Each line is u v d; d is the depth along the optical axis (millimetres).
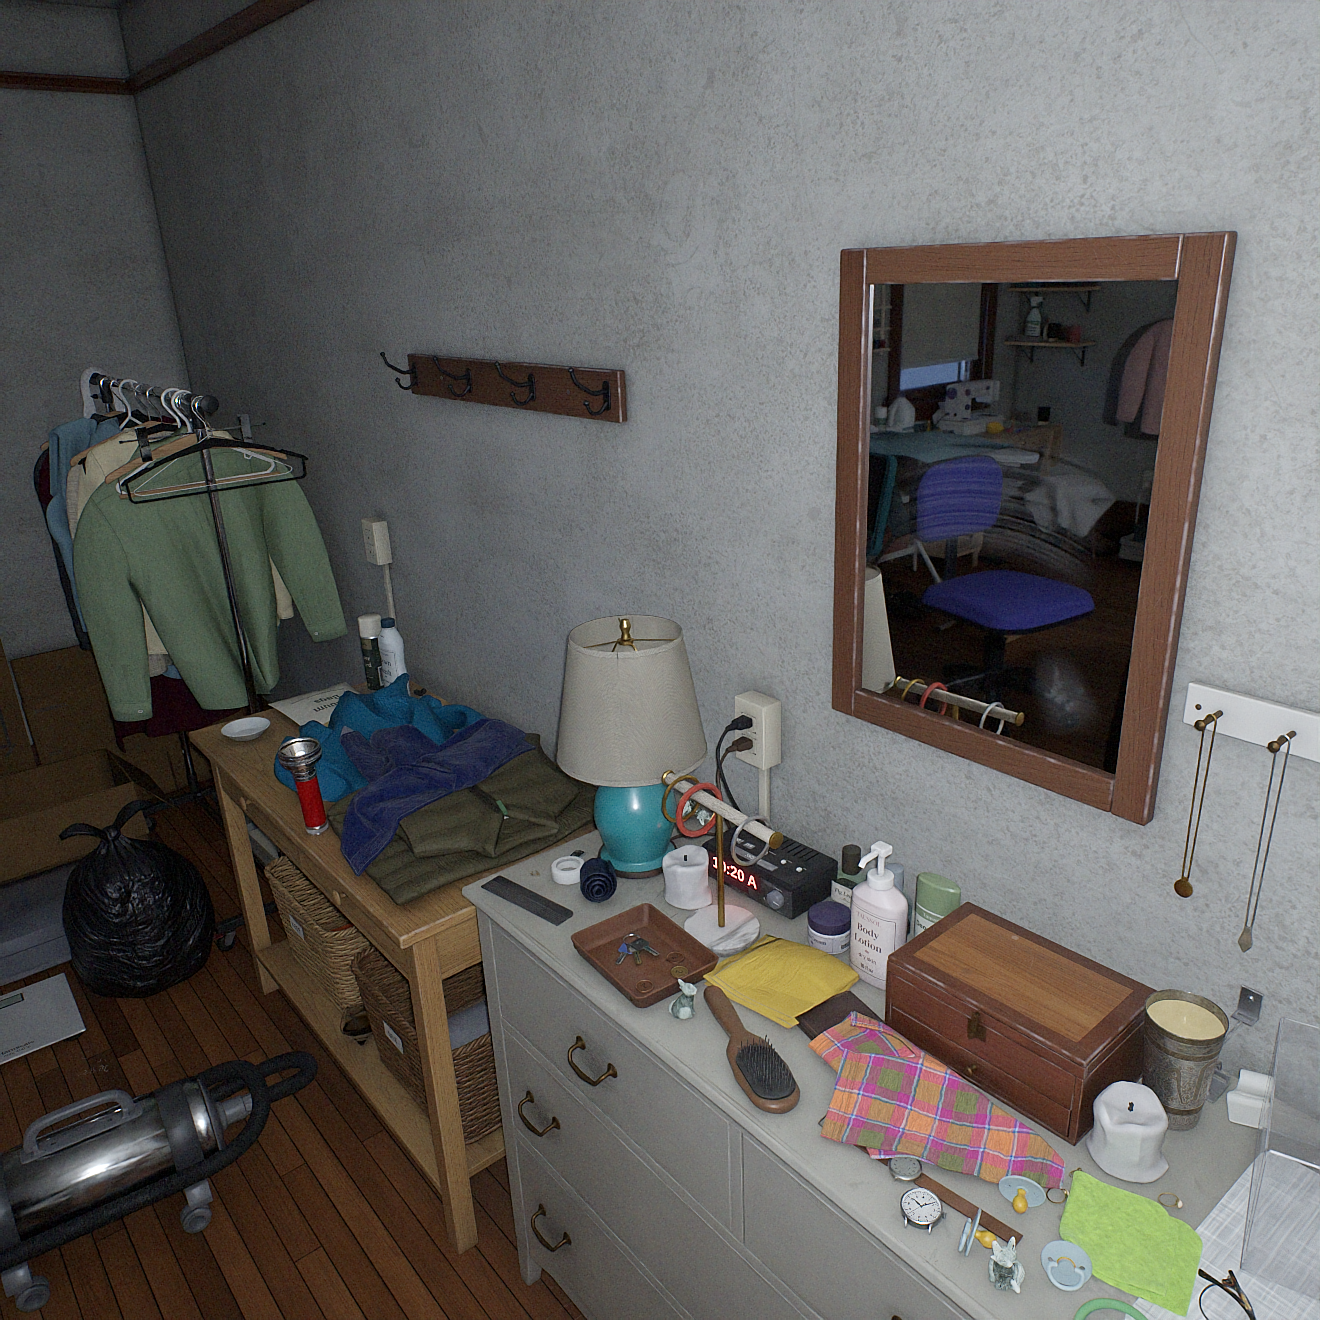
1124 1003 1199
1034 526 1282
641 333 1778
